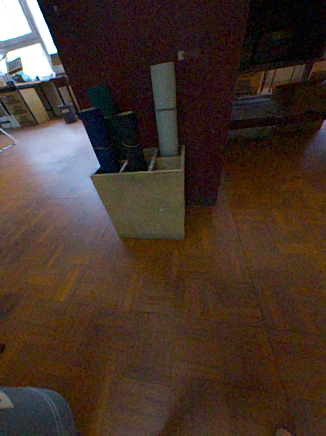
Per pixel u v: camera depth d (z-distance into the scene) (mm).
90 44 448
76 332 482
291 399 335
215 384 365
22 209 1044
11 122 3716
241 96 2702
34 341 480
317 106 1182
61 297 569
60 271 650
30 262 707
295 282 497
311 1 888
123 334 461
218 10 376
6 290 621
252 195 822
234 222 708
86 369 417
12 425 229
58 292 584
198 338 430
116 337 458
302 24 957
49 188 1210
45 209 1004
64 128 2863
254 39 1043
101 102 455
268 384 354
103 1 391
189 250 636
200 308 482
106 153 472
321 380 348
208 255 607
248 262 565
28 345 475
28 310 552
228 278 534
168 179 473
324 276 497
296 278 505
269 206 749
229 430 318
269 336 413
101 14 406
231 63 435
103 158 479
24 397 289
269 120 1100
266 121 1106
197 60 440
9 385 415
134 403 362
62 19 422
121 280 584
